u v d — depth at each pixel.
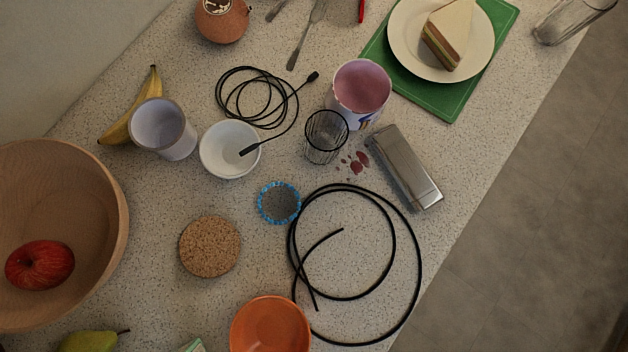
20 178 0.481
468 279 1.372
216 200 0.516
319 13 0.586
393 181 0.525
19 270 0.418
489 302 1.353
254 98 0.553
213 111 0.547
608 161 1.488
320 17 0.585
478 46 0.555
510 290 1.364
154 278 0.490
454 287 1.365
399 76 0.557
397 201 0.518
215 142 0.522
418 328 1.330
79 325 0.475
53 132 0.537
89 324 0.475
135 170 0.525
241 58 0.569
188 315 0.479
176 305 0.482
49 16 0.433
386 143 0.511
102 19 0.502
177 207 0.513
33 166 0.479
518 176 1.469
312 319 0.480
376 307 0.484
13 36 0.411
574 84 1.568
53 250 0.434
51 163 0.484
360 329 0.477
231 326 0.434
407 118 0.548
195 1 0.592
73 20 0.464
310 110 0.549
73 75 0.519
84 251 0.486
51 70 0.483
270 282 0.490
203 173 0.525
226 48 0.573
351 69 0.503
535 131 1.515
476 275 1.376
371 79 0.520
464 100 0.549
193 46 0.573
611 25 1.639
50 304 0.442
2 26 0.394
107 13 0.502
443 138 0.541
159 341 0.471
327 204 0.516
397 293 0.488
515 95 0.559
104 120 0.542
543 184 1.462
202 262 0.484
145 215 0.510
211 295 0.485
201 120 0.544
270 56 0.570
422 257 0.500
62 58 0.486
